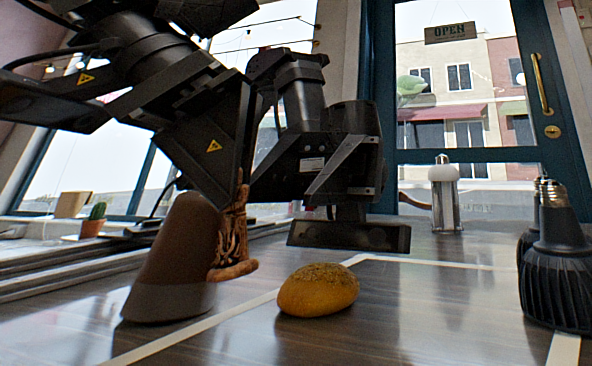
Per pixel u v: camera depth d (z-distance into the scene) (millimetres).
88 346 301
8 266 506
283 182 352
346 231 399
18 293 409
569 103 1520
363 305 365
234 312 355
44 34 3352
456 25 1966
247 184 259
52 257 545
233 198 245
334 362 268
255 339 304
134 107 246
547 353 277
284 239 662
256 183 316
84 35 312
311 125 531
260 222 700
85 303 391
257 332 315
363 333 309
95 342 308
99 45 287
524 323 324
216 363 271
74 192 2060
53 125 294
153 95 251
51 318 357
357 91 1933
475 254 543
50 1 298
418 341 295
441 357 272
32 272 507
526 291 337
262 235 687
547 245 355
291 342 297
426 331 311
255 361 272
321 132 391
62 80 292
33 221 2386
